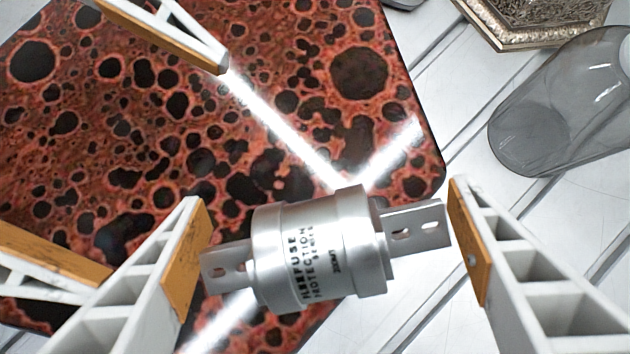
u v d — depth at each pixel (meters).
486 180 0.276
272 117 0.203
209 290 0.109
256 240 0.095
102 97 0.212
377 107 0.201
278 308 0.097
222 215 0.194
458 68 0.296
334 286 0.095
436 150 0.195
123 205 0.198
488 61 0.295
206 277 0.108
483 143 0.282
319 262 0.093
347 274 0.093
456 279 0.274
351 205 0.095
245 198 0.195
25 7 0.332
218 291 0.109
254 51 0.212
